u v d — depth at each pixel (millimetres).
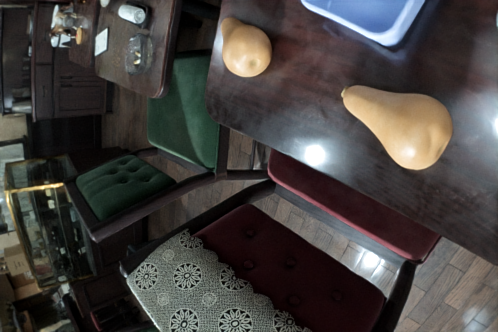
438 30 185
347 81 262
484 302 609
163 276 411
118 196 721
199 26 1300
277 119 335
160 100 963
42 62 1670
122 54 644
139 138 2055
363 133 262
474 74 172
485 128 175
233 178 990
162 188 791
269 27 313
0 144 1912
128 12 511
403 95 190
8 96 1797
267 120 346
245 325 342
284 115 326
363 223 508
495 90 162
